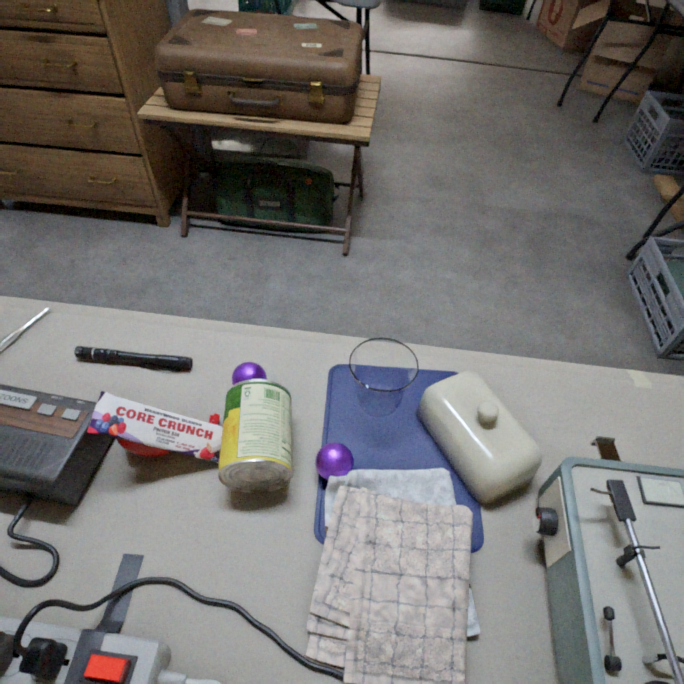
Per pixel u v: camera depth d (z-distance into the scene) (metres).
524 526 0.534
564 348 1.709
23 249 1.854
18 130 1.685
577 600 0.420
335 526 0.501
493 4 3.976
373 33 3.510
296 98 1.505
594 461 0.496
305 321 1.711
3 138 1.717
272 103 1.483
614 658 0.378
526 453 0.527
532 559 0.512
